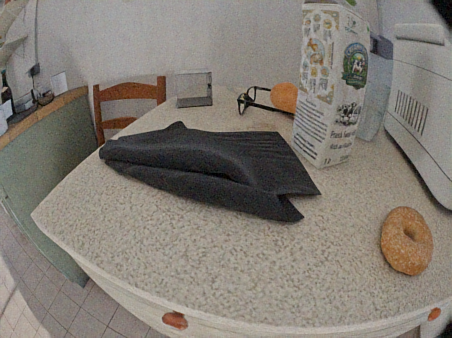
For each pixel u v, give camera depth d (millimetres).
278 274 137
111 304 798
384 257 128
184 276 139
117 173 244
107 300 813
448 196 128
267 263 146
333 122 204
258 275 138
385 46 310
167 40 560
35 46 640
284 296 122
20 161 476
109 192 214
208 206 199
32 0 412
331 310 104
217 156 209
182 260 151
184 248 160
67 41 616
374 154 281
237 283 134
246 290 129
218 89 565
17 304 549
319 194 197
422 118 193
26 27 558
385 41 300
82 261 157
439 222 135
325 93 194
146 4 481
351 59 156
